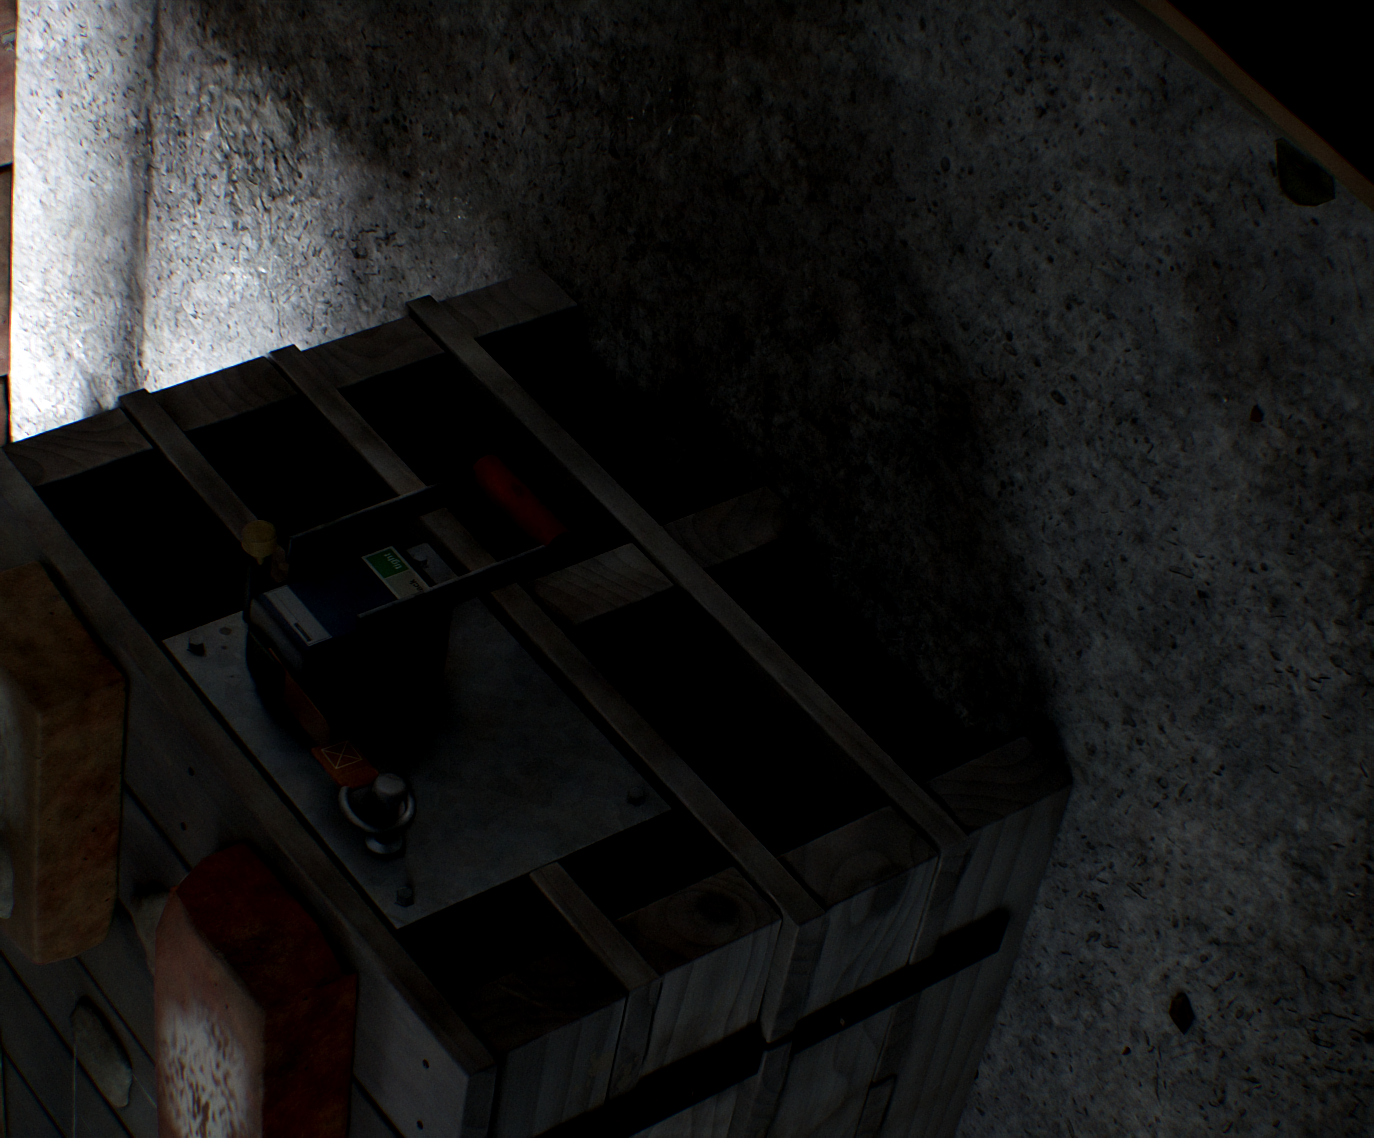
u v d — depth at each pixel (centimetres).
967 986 197.1
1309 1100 179.7
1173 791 181.2
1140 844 185.3
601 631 194.3
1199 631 174.9
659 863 186.4
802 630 207.2
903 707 200.6
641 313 210.6
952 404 186.6
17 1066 228.3
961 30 174.9
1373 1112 175.3
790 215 193.6
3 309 299.6
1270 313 162.2
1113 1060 194.2
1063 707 187.2
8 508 192.4
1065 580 183.2
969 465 187.2
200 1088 179.2
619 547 198.2
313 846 175.0
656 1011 174.5
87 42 267.8
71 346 291.1
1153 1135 193.2
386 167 232.2
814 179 190.4
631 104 203.7
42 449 197.0
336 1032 173.0
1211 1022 185.0
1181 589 175.1
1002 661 190.6
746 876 178.9
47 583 189.0
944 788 186.4
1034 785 187.7
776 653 192.5
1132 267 169.8
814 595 204.7
